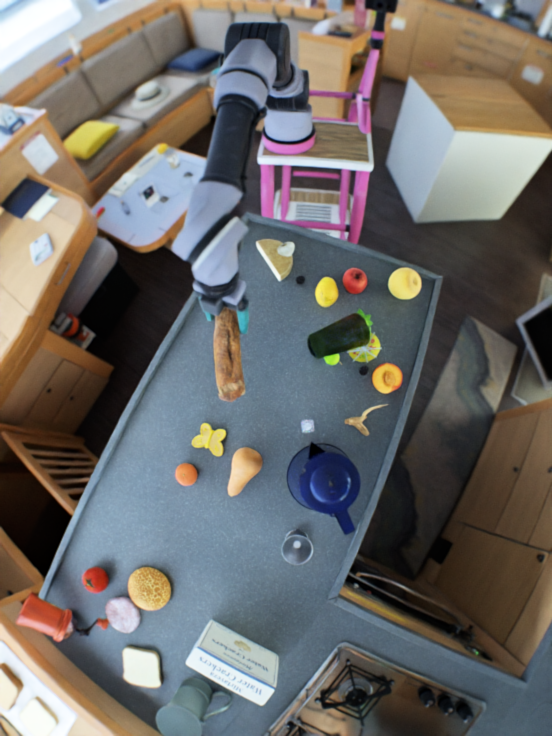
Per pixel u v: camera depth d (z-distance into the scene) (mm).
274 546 676
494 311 1800
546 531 796
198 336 844
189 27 2129
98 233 2045
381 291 858
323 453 556
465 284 1866
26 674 515
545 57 1666
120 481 736
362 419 743
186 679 567
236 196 392
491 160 1478
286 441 751
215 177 382
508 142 1343
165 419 780
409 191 1980
